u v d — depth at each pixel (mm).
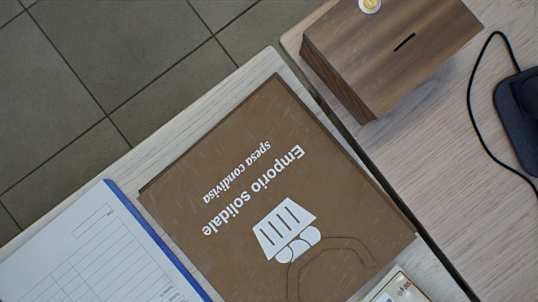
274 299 988
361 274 989
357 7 871
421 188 1008
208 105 1015
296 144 998
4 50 1787
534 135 999
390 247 991
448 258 1003
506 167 1005
